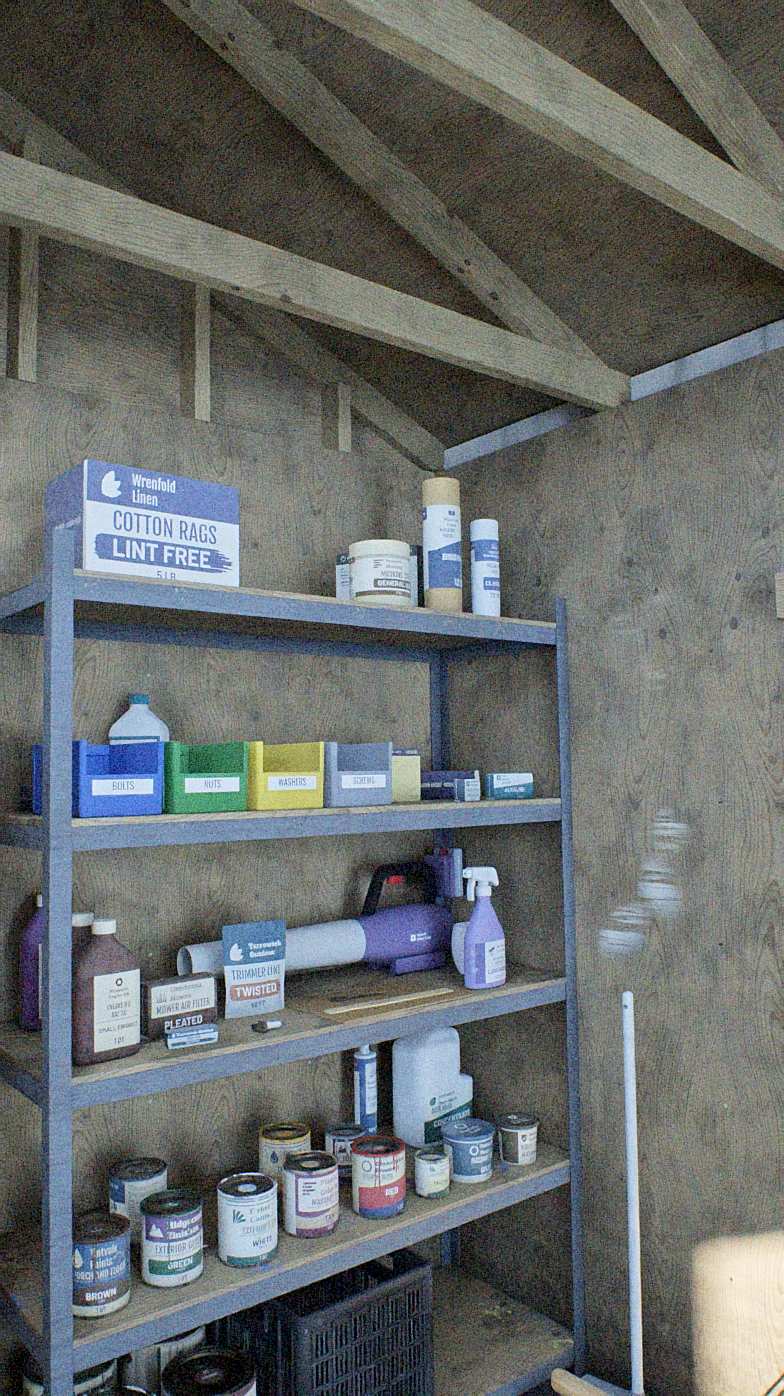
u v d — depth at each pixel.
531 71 1.205
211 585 1.752
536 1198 2.329
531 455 2.426
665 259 1.963
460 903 2.571
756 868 1.916
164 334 2.317
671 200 1.412
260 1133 2.070
